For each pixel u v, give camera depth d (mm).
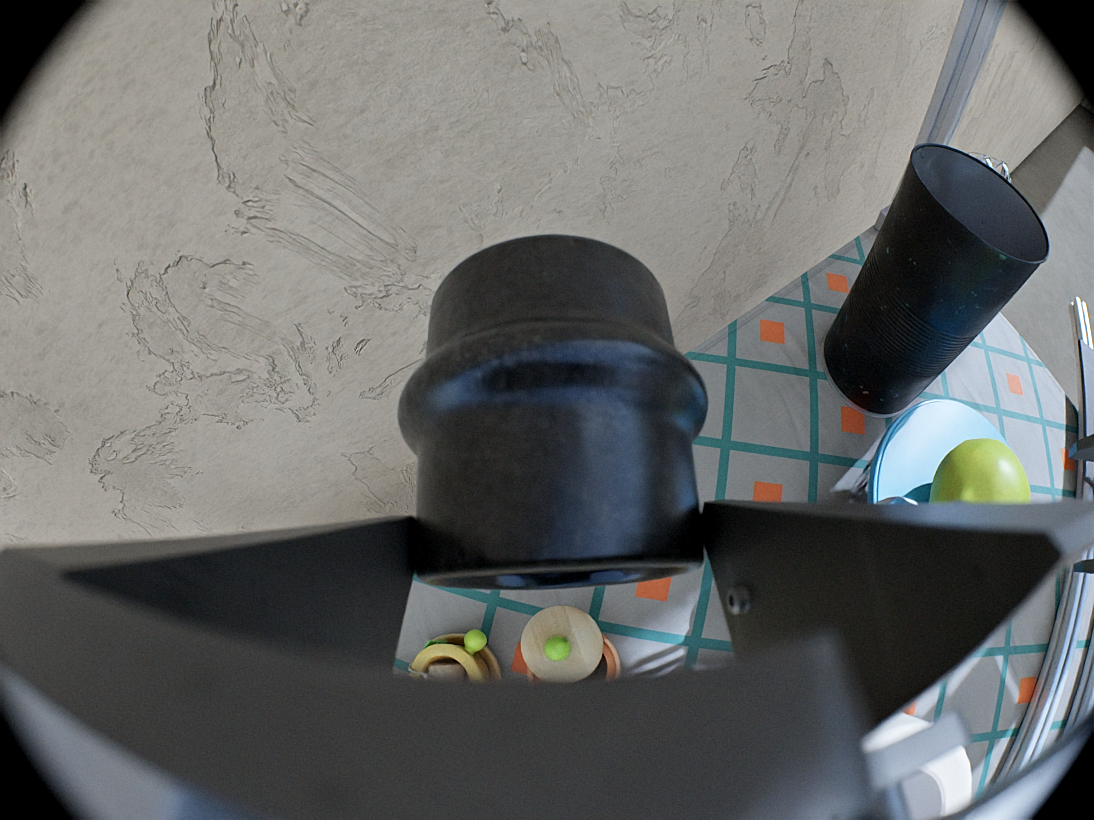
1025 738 146
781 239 504
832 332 309
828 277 363
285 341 255
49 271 114
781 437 314
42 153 78
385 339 308
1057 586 192
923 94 374
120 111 95
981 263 140
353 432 366
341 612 68
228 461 297
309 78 143
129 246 142
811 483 295
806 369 332
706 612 276
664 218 363
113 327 162
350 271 247
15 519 167
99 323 154
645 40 207
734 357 349
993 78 419
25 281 105
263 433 301
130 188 123
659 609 284
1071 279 957
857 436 300
